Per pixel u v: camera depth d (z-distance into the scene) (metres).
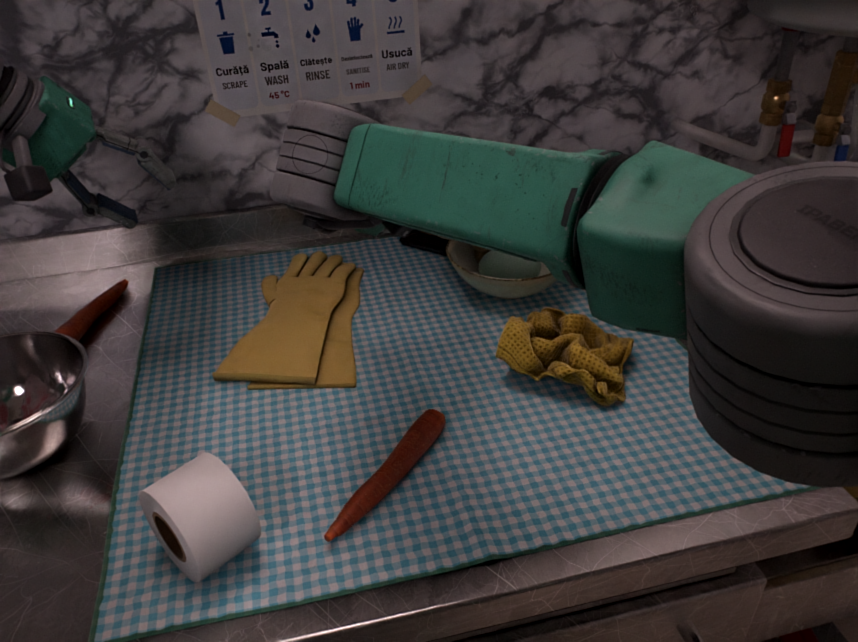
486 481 0.623
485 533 0.570
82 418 0.682
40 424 0.615
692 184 0.309
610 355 0.732
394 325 0.847
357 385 0.749
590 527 0.575
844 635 1.426
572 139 1.101
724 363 0.254
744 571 0.715
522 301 0.884
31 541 0.585
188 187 1.002
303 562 0.556
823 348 0.218
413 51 0.972
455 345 0.807
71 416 0.653
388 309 0.878
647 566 0.550
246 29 0.908
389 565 0.551
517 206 0.351
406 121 1.024
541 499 0.603
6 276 0.983
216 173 1.001
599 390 0.683
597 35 1.021
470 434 0.676
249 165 1.006
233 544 0.524
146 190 0.990
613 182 0.320
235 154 0.992
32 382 0.740
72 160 0.620
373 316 0.868
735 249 0.248
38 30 0.854
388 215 0.409
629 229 0.300
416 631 0.524
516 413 0.701
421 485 0.622
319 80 0.963
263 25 0.910
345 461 0.652
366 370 0.772
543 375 0.708
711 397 0.277
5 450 0.603
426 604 0.520
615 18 1.013
